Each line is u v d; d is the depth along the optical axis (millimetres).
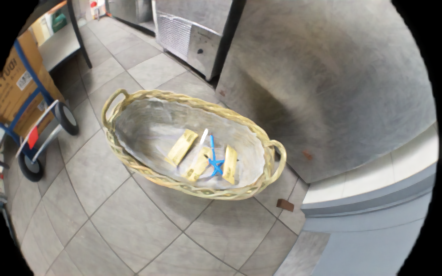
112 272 274
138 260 343
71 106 502
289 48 285
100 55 710
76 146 443
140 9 682
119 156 308
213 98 727
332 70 234
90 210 364
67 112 375
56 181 337
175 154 514
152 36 910
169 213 460
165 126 573
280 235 503
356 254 161
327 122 336
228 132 522
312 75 289
